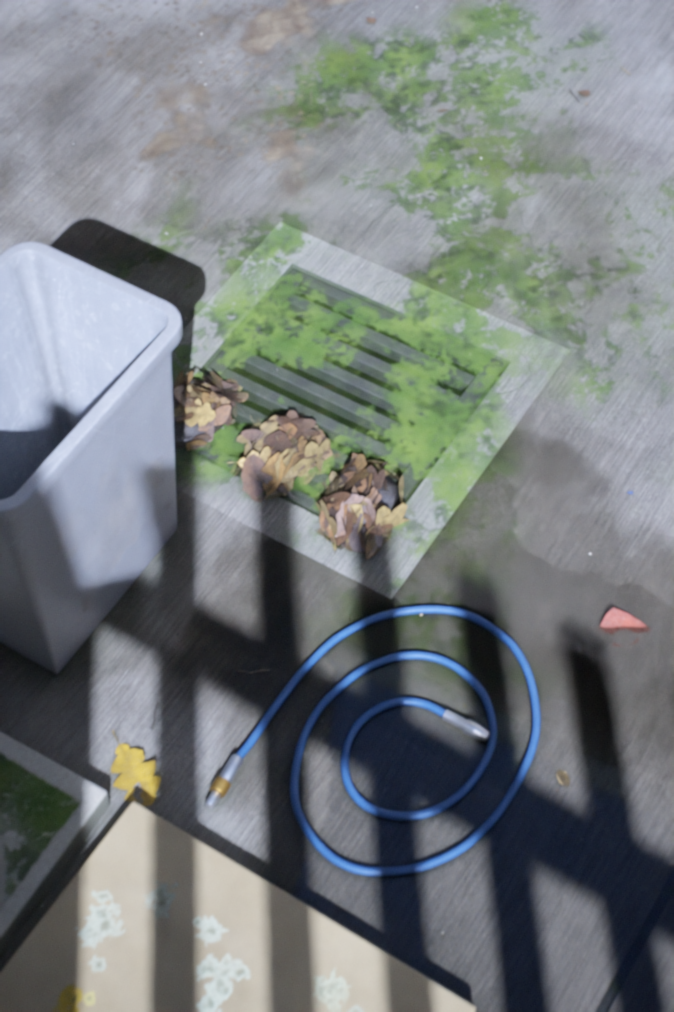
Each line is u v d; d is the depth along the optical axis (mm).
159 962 1847
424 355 2389
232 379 2369
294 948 1854
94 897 1892
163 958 1850
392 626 2129
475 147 2628
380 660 2091
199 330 2421
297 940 1859
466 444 2294
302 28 2799
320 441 2280
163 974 1839
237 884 1898
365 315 2432
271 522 2226
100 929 1869
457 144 2632
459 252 2499
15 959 1852
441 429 2309
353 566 2184
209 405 2296
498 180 2585
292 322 2426
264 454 2264
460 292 2453
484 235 2518
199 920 1873
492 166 2603
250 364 2387
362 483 2232
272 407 2355
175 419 2293
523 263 2484
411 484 2259
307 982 1831
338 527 2196
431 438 2301
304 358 2387
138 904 1886
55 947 1859
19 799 1962
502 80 2716
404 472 2271
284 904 1883
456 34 2783
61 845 1929
